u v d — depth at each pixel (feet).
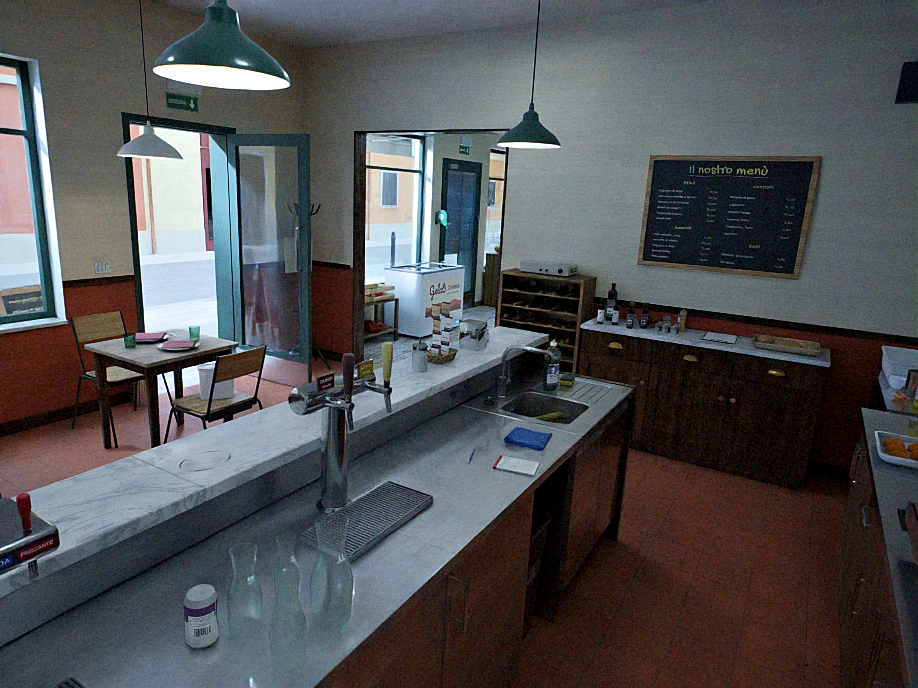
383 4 14.880
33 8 13.422
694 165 14.383
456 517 5.930
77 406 15.586
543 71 15.927
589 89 15.389
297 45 19.637
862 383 13.419
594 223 15.919
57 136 14.221
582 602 9.313
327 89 19.762
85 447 13.854
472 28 16.647
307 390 5.343
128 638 4.188
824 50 12.742
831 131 12.918
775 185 13.589
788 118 13.278
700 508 12.364
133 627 4.292
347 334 21.186
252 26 17.555
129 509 4.582
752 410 13.388
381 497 6.103
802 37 12.900
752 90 13.539
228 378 12.154
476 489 6.511
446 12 15.291
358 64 18.953
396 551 5.327
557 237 16.521
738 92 13.686
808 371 12.663
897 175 12.471
